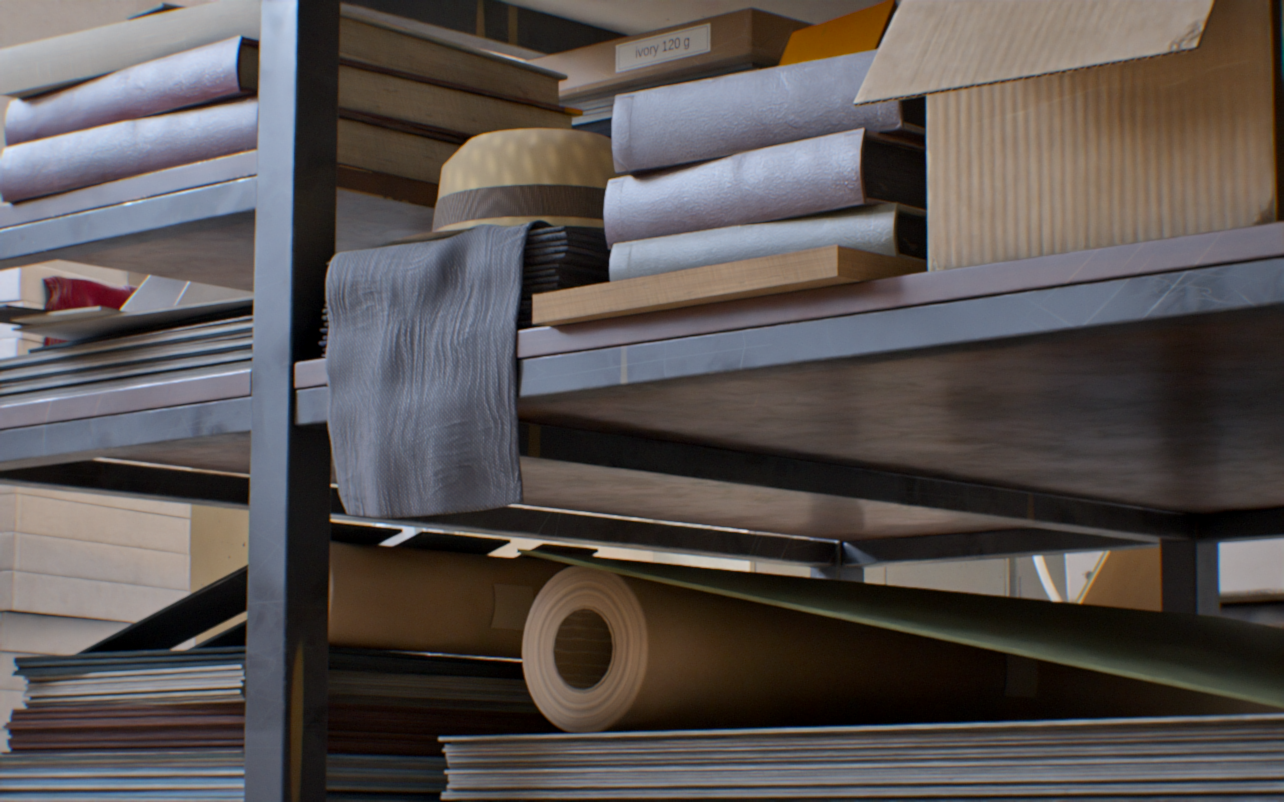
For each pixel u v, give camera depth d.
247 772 2.176
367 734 2.297
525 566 2.440
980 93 1.829
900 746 1.954
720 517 3.024
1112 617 2.479
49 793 2.394
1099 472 2.642
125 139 2.338
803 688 2.282
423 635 2.354
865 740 1.971
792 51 2.505
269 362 2.202
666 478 2.482
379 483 2.103
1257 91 1.712
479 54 2.439
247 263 2.585
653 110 2.015
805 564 3.235
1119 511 2.888
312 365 2.175
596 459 2.403
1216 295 1.692
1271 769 1.761
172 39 2.320
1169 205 1.741
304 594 2.179
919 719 2.390
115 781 2.339
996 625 2.117
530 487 2.780
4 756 2.443
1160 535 2.932
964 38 1.776
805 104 1.940
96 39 2.372
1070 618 2.363
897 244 1.898
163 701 2.334
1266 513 2.922
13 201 2.429
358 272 2.150
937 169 1.843
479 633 2.390
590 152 2.145
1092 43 1.707
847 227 1.910
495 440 2.048
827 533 3.173
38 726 2.418
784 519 3.039
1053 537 3.082
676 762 2.075
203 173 2.280
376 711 2.308
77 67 2.382
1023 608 2.410
